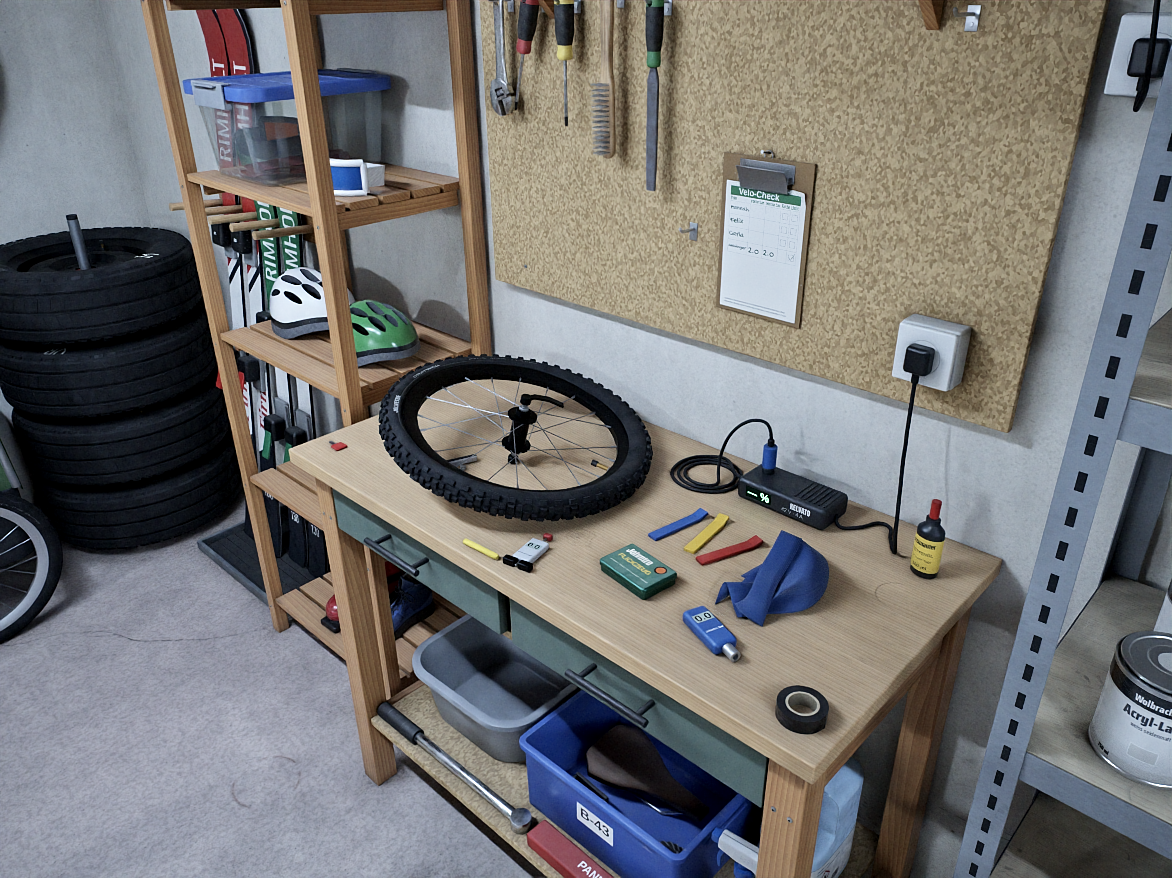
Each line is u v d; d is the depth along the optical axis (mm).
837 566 1363
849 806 1543
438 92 1919
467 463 1662
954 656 1433
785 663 1171
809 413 1538
